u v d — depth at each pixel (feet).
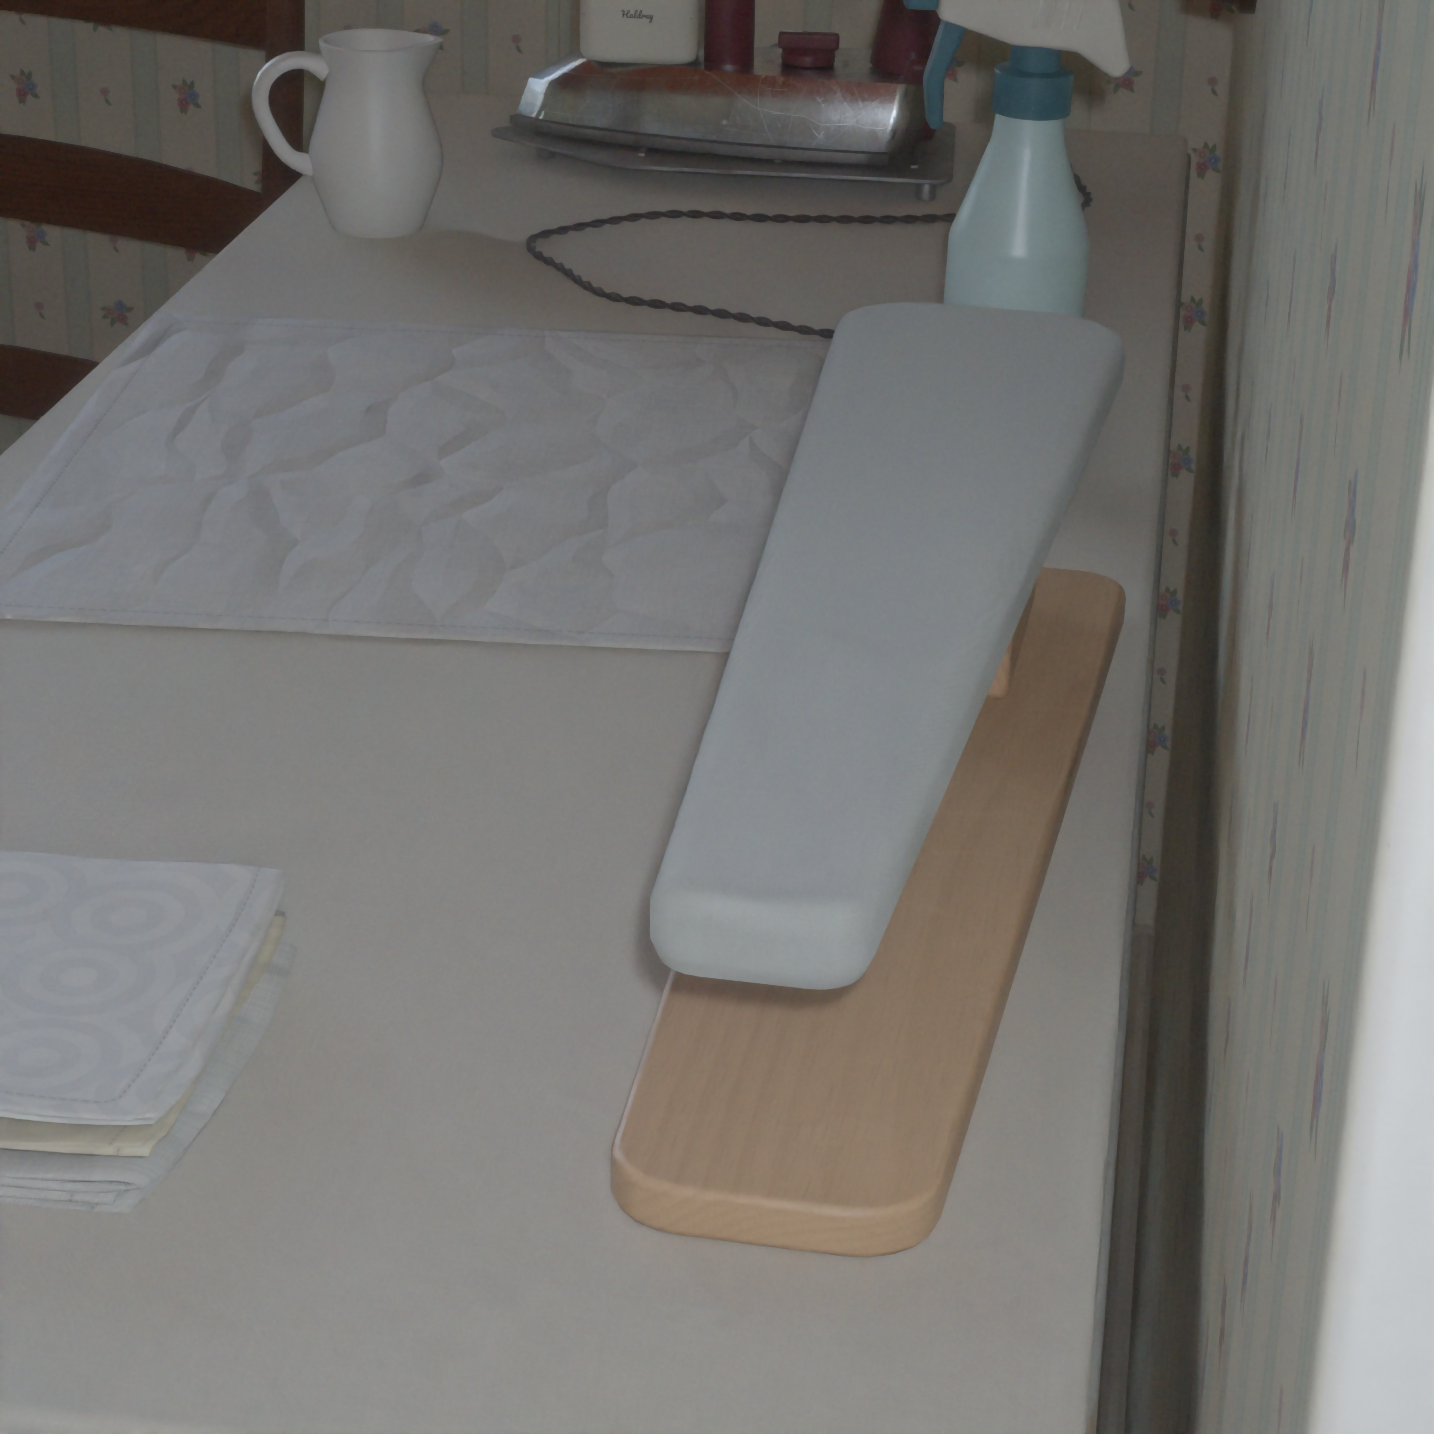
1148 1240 5.684
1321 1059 1.508
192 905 3.199
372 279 5.494
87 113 8.258
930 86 4.435
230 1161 2.923
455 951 3.299
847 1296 2.750
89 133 8.279
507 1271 2.772
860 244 5.765
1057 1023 3.191
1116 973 3.296
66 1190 2.839
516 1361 2.653
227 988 3.049
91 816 3.567
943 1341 2.693
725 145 6.088
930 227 5.880
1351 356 1.745
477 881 3.444
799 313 5.370
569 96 6.182
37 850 3.487
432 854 3.500
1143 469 4.698
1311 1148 1.526
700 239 5.771
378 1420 2.576
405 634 4.048
